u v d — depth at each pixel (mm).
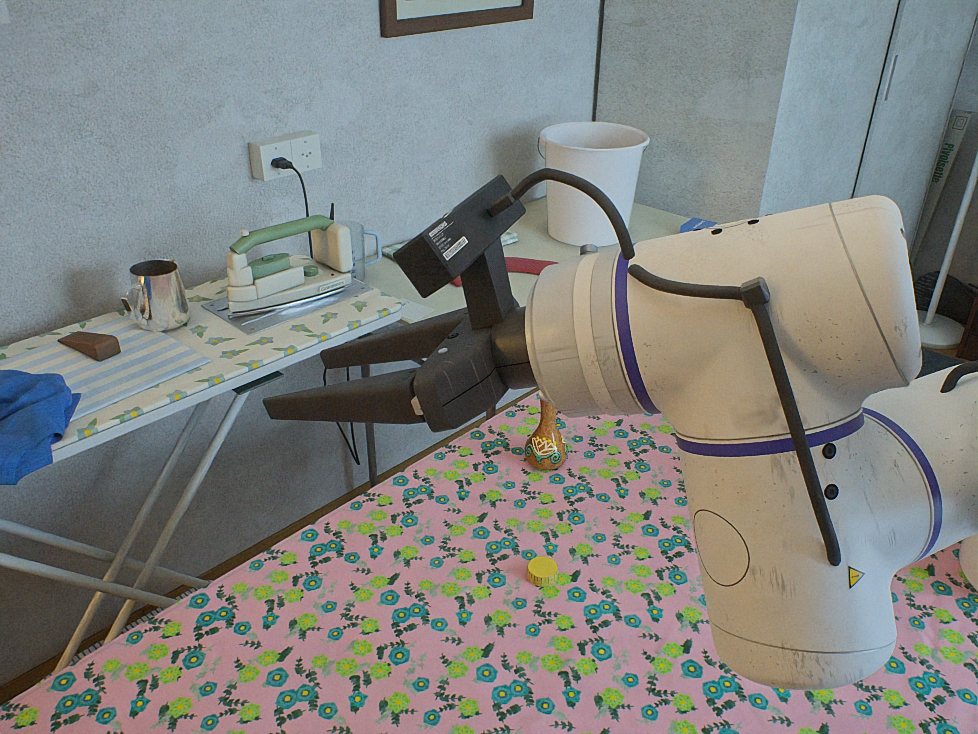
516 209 526
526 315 473
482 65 2132
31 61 1385
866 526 426
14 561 1296
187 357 1387
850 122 2558
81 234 1548
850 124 2564
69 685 948
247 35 1643
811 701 941
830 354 398
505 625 1033
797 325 397
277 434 2078
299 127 1805
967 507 459
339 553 1141
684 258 429
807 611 422
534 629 1028
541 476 1297
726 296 400
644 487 1276
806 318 395
